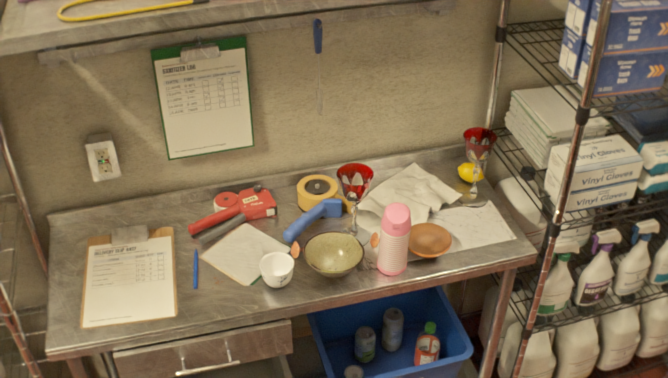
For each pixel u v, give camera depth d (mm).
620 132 2071
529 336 2001
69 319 1588
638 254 1992
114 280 1685
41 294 2002
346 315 2298
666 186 1818
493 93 1963
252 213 1854
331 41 1770
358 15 1725
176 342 1599
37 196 1799
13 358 1953
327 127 1928
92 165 1734
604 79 1524
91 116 1706
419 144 2054
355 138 1977
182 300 1642
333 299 1665
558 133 1841
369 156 2030
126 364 1585
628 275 2024
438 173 2030
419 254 1703
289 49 1751
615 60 1498
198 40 1578
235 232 1825
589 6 1504
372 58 1834
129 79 1677
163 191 1905
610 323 2246
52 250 1770
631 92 1568
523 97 1965
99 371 2268
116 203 1858
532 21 1871
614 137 1806
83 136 1733
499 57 1891
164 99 1691
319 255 1722
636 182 1770
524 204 2072
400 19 1785
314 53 1778
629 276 2027
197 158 1872
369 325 2352
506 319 2284
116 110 1717
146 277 1695
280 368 2148
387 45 1822
